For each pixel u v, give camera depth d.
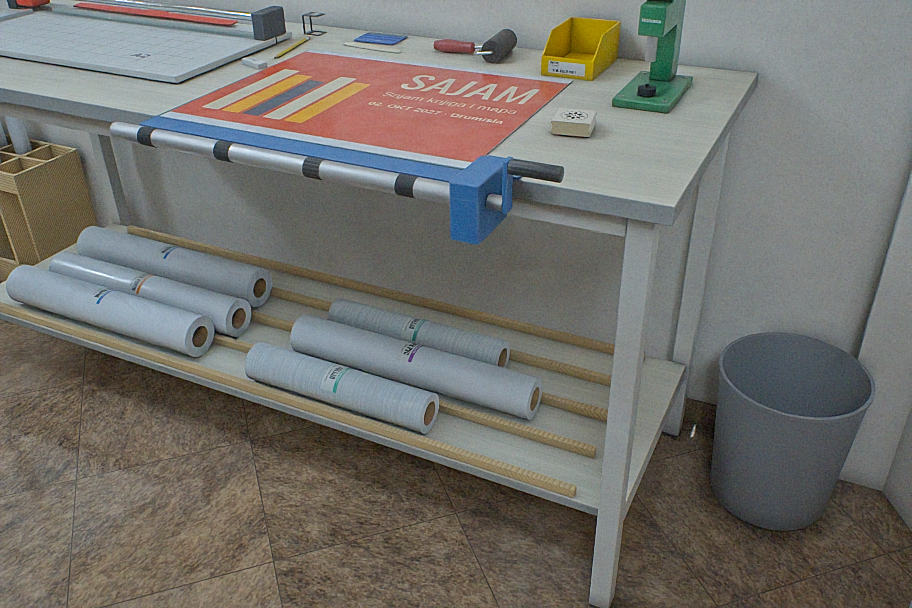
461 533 1.790
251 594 1.666
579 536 1.777
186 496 1.900
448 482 1.922
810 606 1.619
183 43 1.812
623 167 1.232
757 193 1.736
